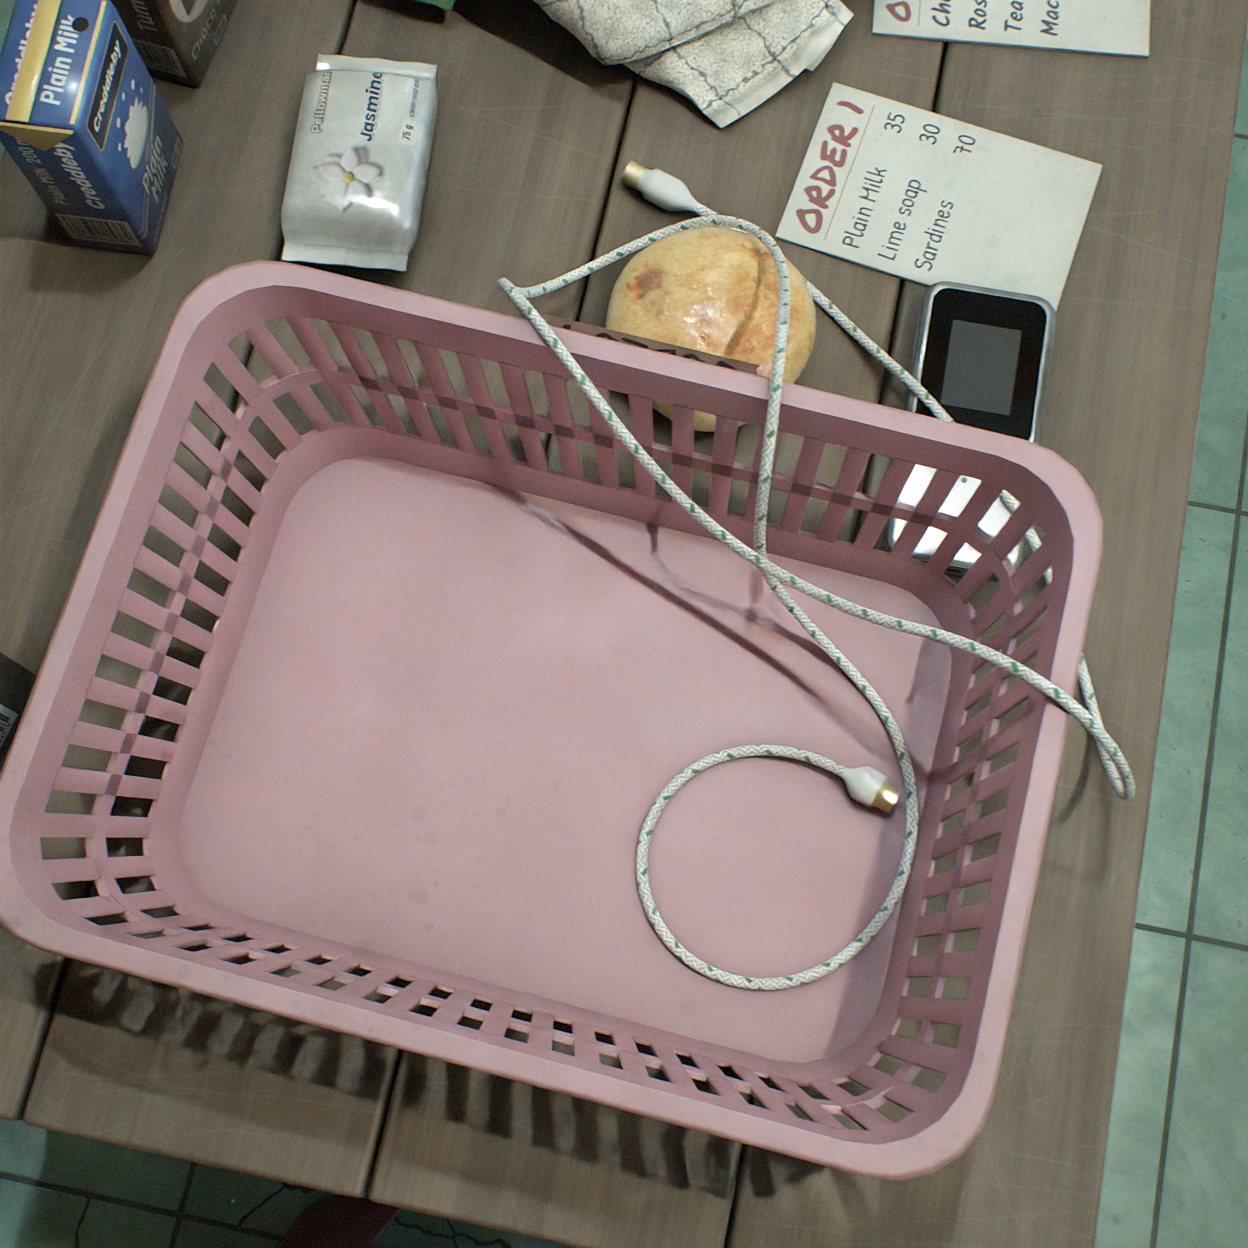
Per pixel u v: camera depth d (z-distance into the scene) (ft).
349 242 2.370
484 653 2.245
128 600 1.979
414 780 2.197
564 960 2.132
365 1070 2.107
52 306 2.403
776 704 2.225
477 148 2.474
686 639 2.250
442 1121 2.090
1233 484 5.048
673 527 2.290
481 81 2.506
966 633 2.211
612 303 2.309
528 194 2.453
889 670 2.237
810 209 2.436
